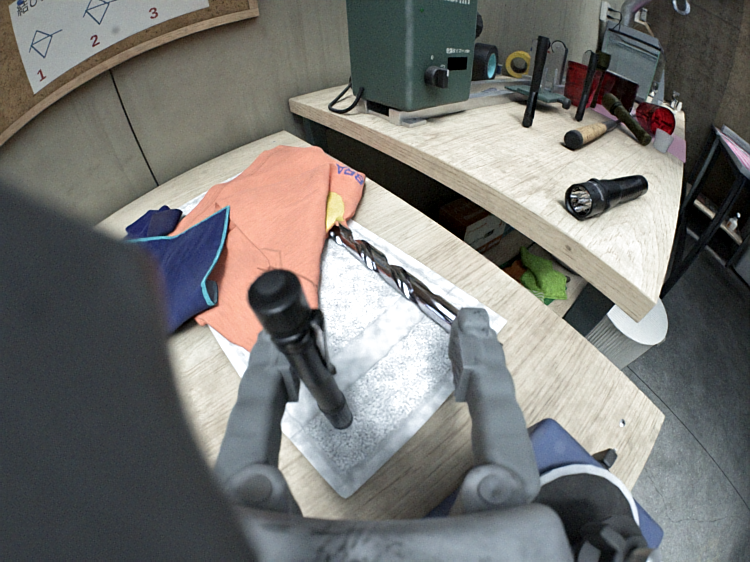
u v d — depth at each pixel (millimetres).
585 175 265
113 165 338
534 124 363
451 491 148
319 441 168
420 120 335
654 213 226
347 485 151
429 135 316
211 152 451
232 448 77
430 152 285
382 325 222
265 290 68
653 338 614
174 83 328
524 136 326
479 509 58
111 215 375
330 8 385
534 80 293
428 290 219
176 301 214
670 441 663
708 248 1335
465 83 327
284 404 113
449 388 188
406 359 203
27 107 163
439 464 160
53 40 133
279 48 395
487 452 77
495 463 73
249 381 106
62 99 209
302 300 75
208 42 316
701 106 1087
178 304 210
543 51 256
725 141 687
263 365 116
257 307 69
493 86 480
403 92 296
